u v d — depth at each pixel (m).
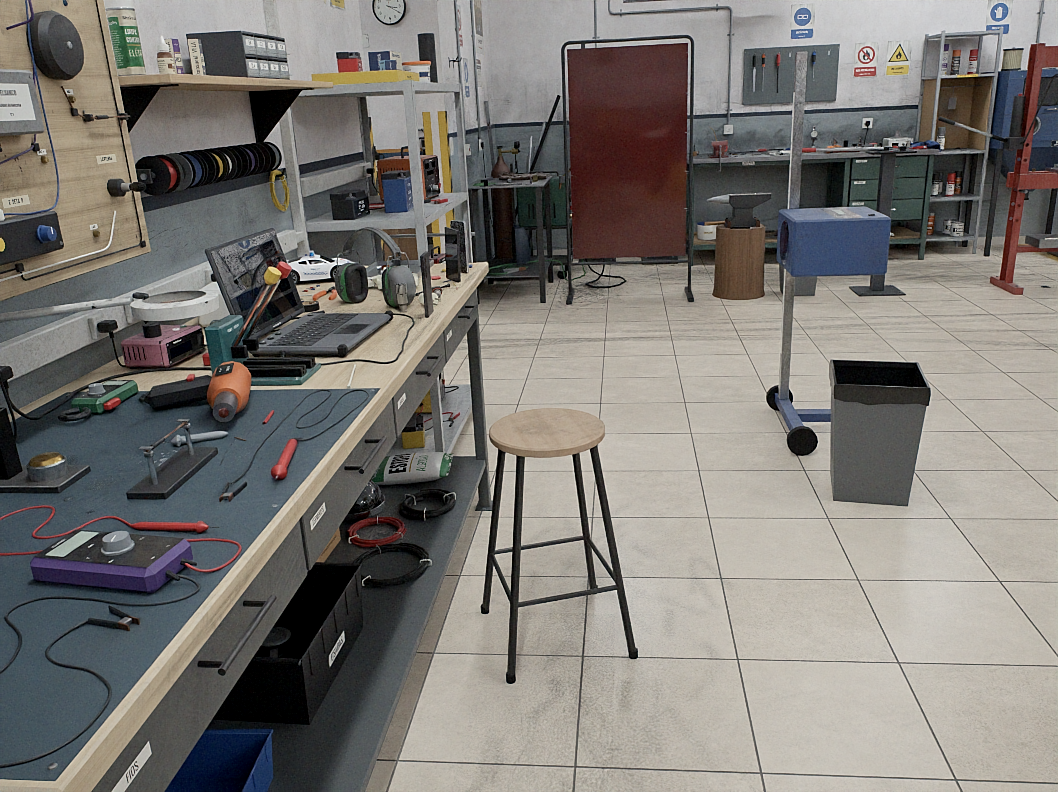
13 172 1.298
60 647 0.894
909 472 3.004
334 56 3.511
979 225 7.777
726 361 4.798
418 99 7.312
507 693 2.186
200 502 1.215
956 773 1.866
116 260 1.559
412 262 2.959
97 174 1.505
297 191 3.009
